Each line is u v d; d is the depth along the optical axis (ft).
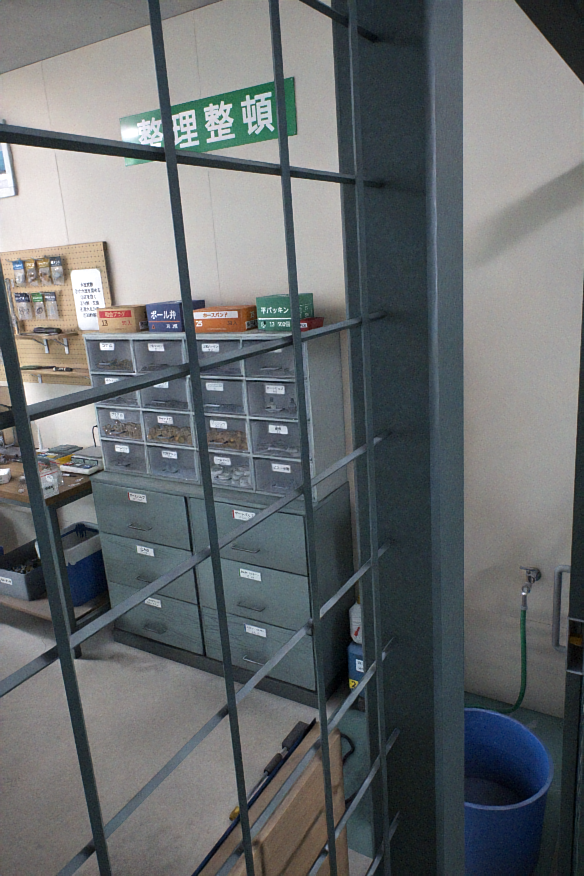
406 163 0.800
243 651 9.352
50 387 11.867
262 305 8.271
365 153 0.823
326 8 0.673
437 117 0.784
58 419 11.988
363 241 0.767
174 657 10.148
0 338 0.376
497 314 7.453
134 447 10.360
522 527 7.961
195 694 9.355
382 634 1.005
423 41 0.754
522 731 6.767
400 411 0.891
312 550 0.717
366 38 0.786
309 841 0.941
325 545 8.584
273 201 8.549
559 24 2.406
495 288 7.390
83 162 10.058
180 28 8.590
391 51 0.775
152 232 9.720
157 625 10.199
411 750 1.035
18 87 10.348
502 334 7.483
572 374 7.206
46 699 9.492
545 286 7.113
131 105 9.316
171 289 9.817
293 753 0.961
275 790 0.897
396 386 0.884
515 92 6.774
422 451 0.890
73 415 11.741
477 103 6.987
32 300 11.380
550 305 7.138
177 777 7.864
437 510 0.909
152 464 9.799
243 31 8.146
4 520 13.779
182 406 9.161
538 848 6.329
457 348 0.922
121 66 9.229
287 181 0.617
